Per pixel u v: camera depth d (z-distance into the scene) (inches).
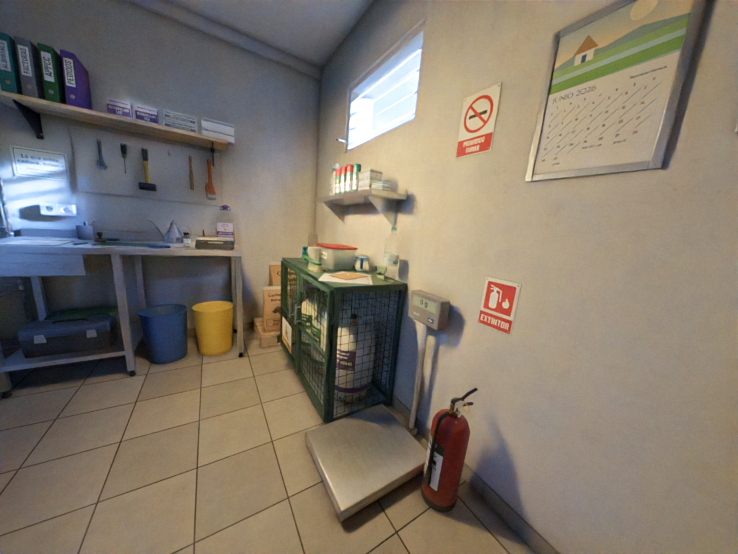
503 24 37.08
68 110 59.52
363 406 62.24
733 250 21.37
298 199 102.92
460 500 43.15
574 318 31.59
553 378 33.89
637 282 26.62
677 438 24.59
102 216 73.53
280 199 99.22
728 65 20.98
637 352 26.84
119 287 62.02
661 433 25.52
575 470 32.09
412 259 56.85
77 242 63.12
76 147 67.22
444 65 46.66
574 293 31.47
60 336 60.37
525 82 35.00
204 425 53.99
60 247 54.40
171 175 79.38
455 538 37.49
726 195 21.53
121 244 65.46
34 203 65.86
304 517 38.56
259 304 104.07
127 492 39.46
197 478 42.81
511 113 36.87
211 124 75.05
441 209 49.05
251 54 83.66
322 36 78.57
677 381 24.47
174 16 70.70
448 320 48.89
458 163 45.20
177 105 76.81
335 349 52.21
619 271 27.80
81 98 60.47
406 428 55.33
